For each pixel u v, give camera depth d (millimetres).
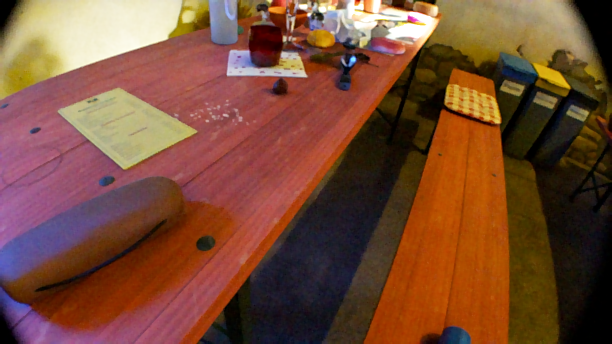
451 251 617
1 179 274
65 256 180
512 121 1836
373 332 471
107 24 1289
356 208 1366
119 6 1304
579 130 1548
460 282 556
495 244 640
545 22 1629
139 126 372
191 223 259
